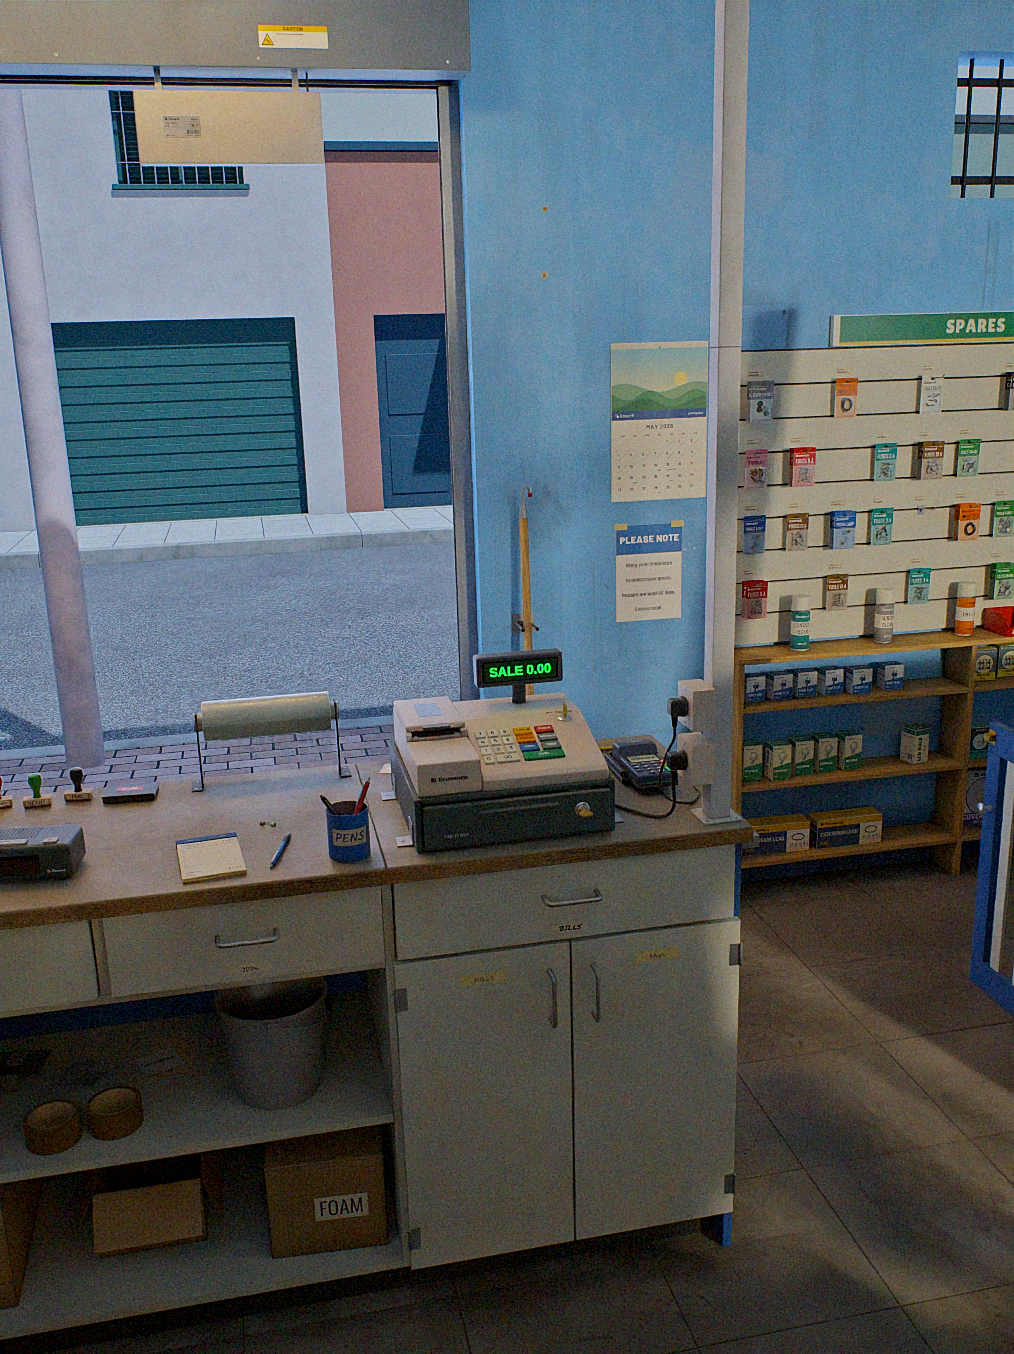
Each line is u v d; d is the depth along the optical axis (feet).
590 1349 7.082
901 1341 7.073
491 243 10.892
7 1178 6.730
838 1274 7.594
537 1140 7.265
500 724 7.209
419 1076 6.980
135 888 6.385
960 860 13.540
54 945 6.317
